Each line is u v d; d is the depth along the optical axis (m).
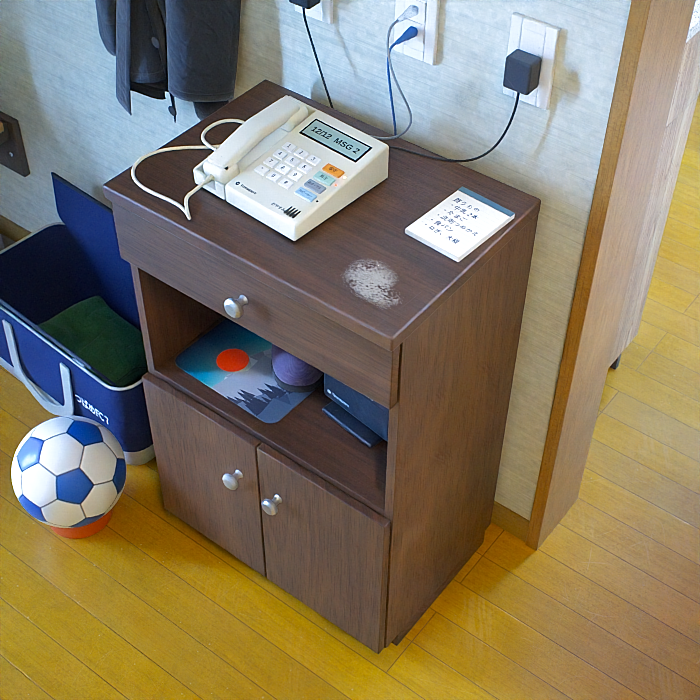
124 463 2.095
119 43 1.887
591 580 2.086
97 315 2.439
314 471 1.737
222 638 1.996
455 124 1.667
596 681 1.942
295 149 1.580
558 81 1.511
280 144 1.589
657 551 2.132
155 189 1.592
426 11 1.571
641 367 2.473
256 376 1.863
